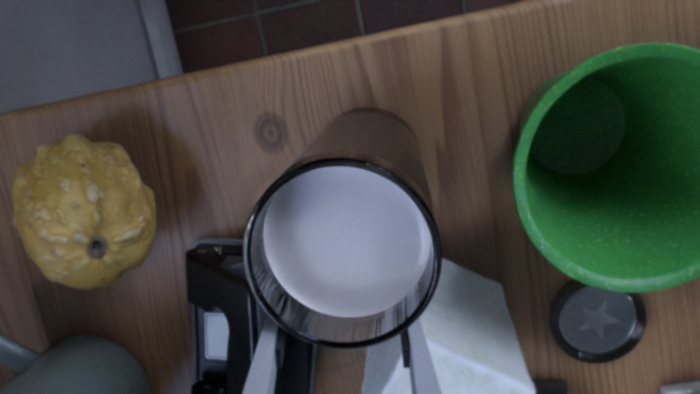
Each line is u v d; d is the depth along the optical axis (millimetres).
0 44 661
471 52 328
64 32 786
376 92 337
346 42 334
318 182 228
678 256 246
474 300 317
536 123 231
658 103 283
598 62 224
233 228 363
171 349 385
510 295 357
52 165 307
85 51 828
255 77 341
